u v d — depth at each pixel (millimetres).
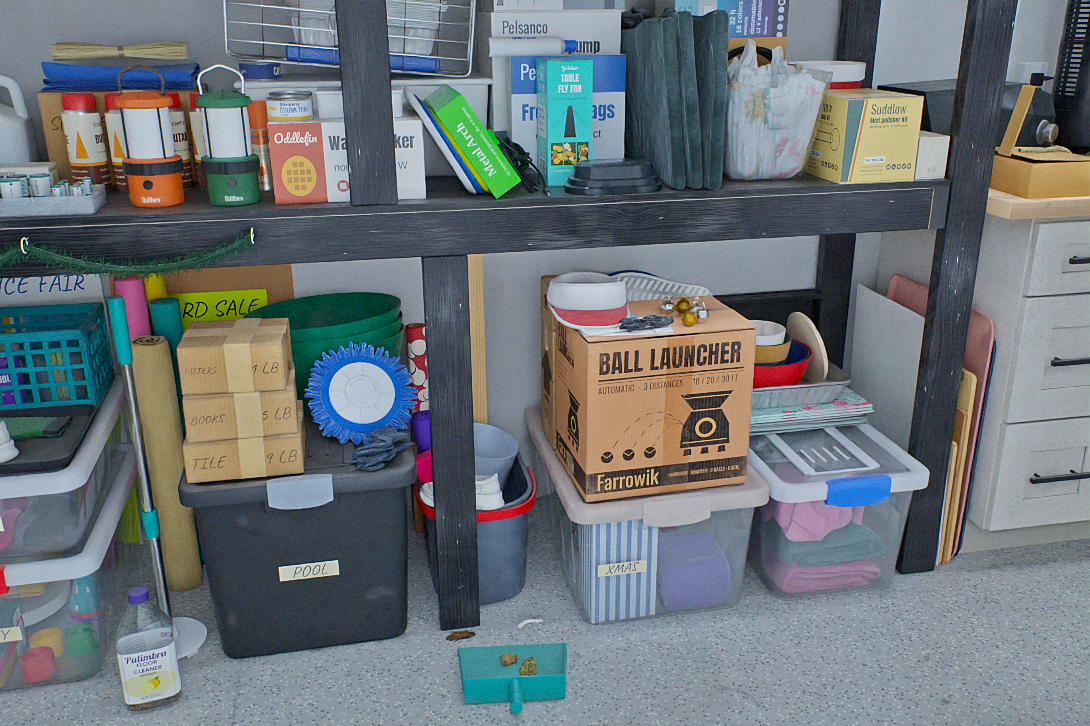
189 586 2382
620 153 2182
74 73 2006
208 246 1839
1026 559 2504
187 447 1953
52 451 1980
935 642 2181
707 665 2104
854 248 2706
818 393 2468
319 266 2474
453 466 2092
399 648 2164
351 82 1796
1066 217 2183
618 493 2128
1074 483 2419
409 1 2049
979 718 1953
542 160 2093
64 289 2353
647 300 2264
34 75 2206
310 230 1868
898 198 2103
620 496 2132
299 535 2045
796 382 2472
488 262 2562
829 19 2540
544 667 2095
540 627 2234
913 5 2574
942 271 2177
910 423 2519
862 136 2047
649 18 2104
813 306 2752
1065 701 2001
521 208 1939
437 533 2137
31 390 2274
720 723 1936
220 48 2264
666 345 2040
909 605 2313
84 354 2138
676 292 2334
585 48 2162
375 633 2175
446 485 2103
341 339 2220
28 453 1972
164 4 2212
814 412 2463
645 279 2320
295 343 2206
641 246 2636
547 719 1948
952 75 2661
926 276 2572
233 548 2025
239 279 2437
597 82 2120
